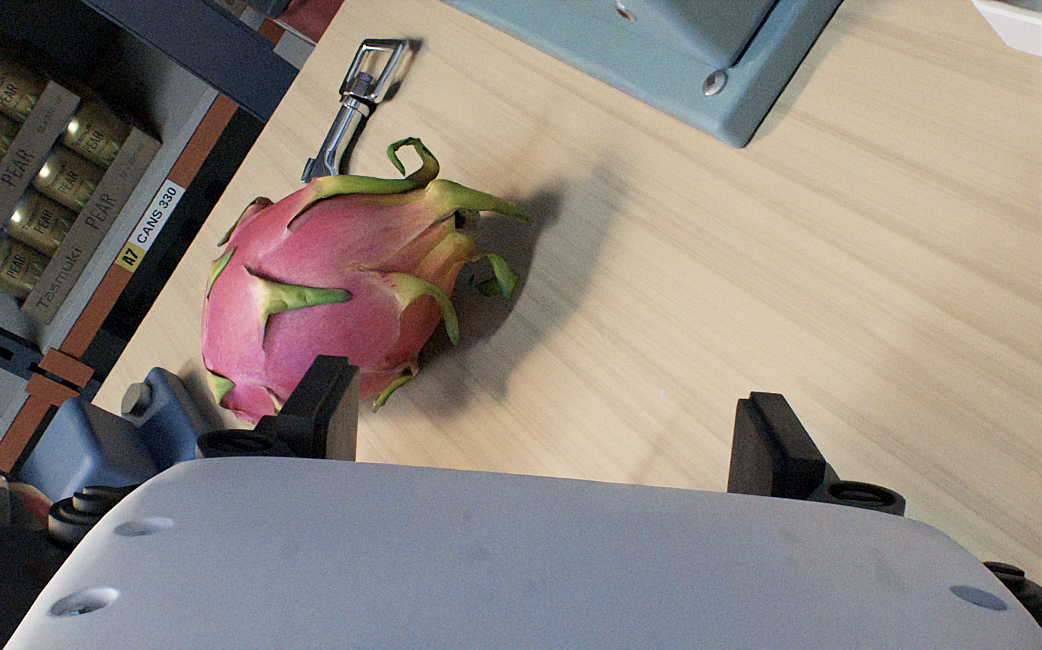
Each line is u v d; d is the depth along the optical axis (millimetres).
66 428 549
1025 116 343
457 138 530
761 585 125
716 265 399
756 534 142
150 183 1814
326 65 638
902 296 347
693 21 392
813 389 355
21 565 162
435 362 479
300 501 141
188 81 1861
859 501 187
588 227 449
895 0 392
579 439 411
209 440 190
